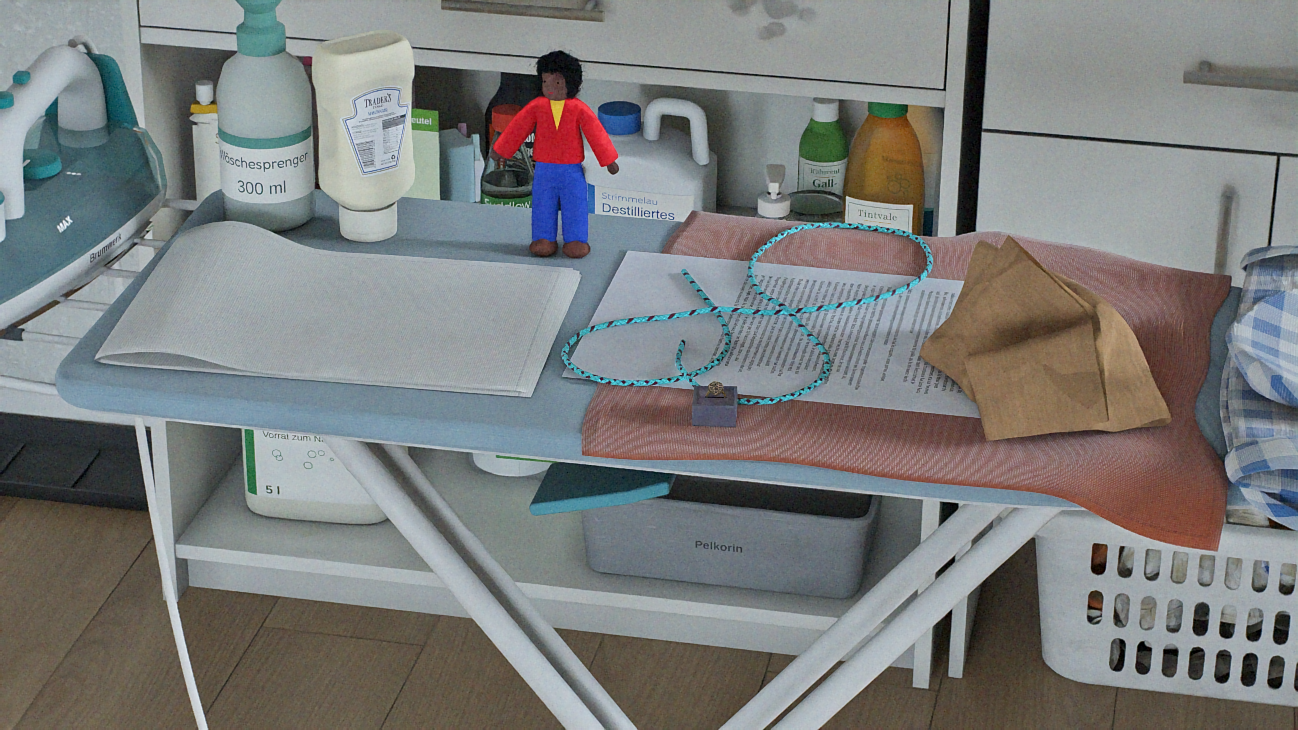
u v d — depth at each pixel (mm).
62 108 2179
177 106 3296
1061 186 3028
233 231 2111
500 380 1944
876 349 1997
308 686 3298
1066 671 3313
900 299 2070
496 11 3015
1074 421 1856
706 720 3242
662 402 1924
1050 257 2137
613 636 3398
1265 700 3272
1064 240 3053
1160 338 2017
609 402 1923
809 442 1875
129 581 3501
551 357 1985
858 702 3277
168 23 3144
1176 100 2965
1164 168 2998
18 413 3836
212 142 3295
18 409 3834
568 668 2184
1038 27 2961
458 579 2127
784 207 3158
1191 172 2994
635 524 3332
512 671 3329
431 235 2166
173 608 2421
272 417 1921
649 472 1915
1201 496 1820
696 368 1969
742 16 3010
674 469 1879
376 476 2105
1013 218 3054
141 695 3278
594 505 1909
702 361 1978
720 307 2037
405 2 3079
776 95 3436
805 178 3332
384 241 2156
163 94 3249
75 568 3528
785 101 3437
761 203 3160
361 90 2100
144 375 1955
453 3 3022
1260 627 3296
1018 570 3542
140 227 2187
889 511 3514
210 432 3516
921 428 1895
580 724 2158
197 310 2008
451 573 2125
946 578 2018
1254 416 1884
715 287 2085
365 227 2148
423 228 2178
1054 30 2959
